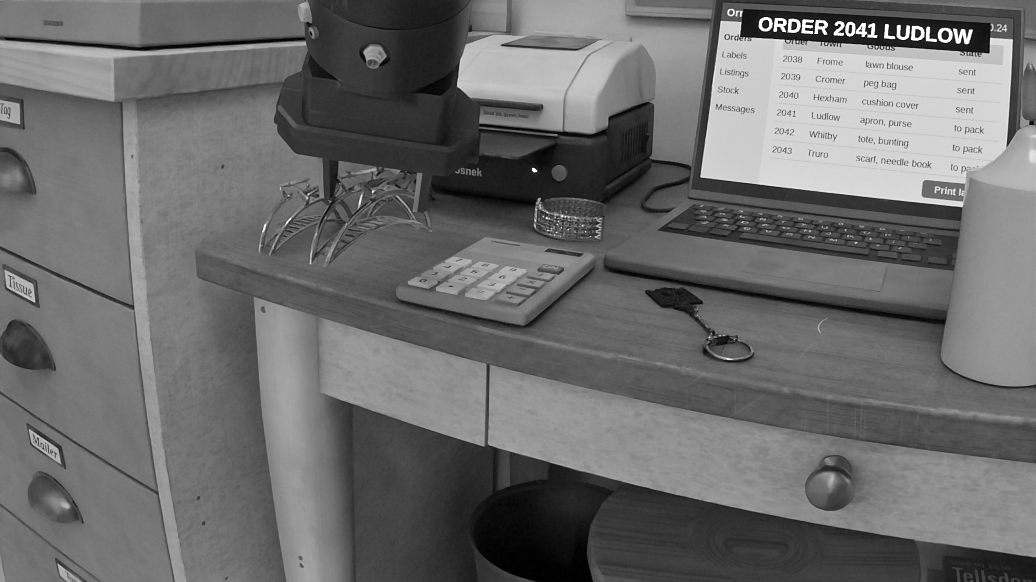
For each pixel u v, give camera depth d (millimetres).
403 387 613
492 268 588
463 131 481
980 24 716
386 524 971
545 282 563
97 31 656
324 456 664
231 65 698
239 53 706
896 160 729
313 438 649
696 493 510
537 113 818
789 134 782
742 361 467
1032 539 409
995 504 420
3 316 765
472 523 1004
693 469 511
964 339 430
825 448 470
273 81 748
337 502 684
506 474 1254
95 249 662
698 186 814
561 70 843
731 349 486
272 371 660
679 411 513
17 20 713
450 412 595
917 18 746
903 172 724
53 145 682
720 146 812
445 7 394
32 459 777
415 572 1039
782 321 531
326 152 473
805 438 475
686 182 962
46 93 681
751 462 492
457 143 474
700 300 566
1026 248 403
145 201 630
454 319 530
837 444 466
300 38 870
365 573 930
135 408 660
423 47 404
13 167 702
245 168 734
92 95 598
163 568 677
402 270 621
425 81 422
